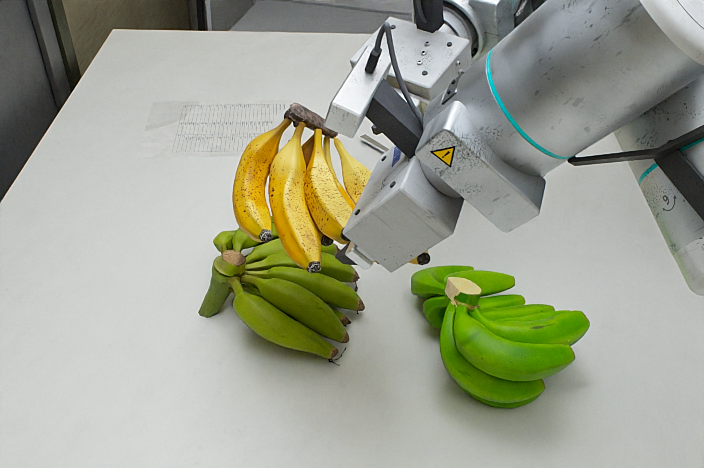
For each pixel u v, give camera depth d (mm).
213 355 870
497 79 453
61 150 1232
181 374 845
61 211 1093
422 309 942
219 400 816
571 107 427
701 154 441
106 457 753
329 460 757
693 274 454
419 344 892
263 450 765
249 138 1278
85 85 1426
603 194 1164
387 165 595
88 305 933
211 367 855
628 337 910
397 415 805
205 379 840
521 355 731
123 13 1950
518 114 446
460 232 1075
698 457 771
